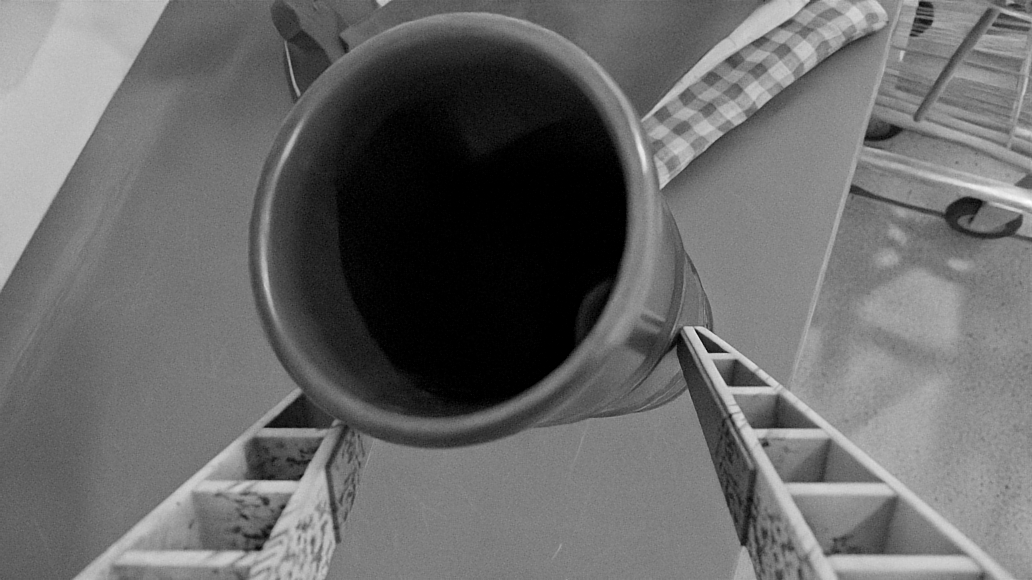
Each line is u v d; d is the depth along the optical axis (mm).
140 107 582
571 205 188
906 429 1286
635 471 447
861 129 493
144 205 554
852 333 1349
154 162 565
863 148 1123
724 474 119
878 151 1119
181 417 499
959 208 1300
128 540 90
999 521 1223
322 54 522
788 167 492
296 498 98
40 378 522
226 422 493
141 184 560
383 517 460
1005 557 1206
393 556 452
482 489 457
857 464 106
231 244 534
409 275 151
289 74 559
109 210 557
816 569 83
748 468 106
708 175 498
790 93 508
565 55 97
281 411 123
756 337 461
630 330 92
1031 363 1290
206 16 601
